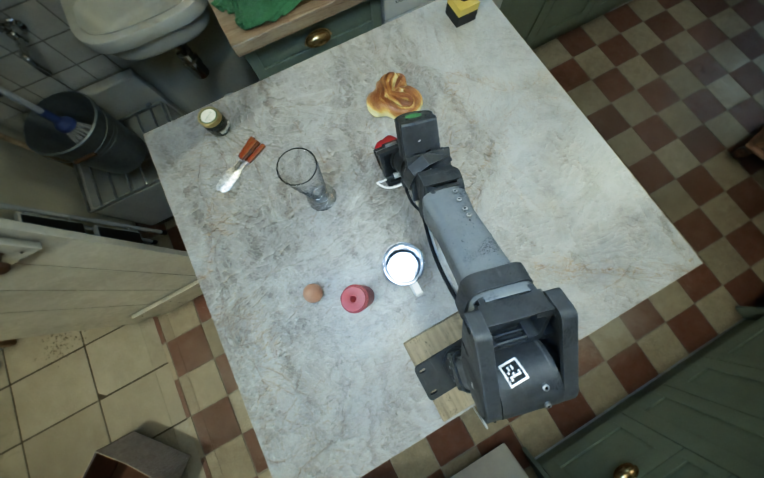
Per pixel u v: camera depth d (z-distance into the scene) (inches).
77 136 43.53
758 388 40.11
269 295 26.30
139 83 50.06
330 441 23.52
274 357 25.07
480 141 29.54
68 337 58.43
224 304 26.18
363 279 26.50
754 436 34.86
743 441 34.99
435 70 31.62
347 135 29.95
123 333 58.43
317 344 25.26
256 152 29.21
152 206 55.49
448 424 53.75
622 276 26.19
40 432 54.59
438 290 26.16
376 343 25.20
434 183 14.38
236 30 31.75
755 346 46.84
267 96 31.19
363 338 25.31
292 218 27.96
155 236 63.04
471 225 12.10
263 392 24.44
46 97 46.62
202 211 28.27
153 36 35.22
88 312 41.01
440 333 24.64
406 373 24.61
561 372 9.32
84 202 49.55
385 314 25.75
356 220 27.81
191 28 37.53
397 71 31.67
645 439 41.56
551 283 26.15
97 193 49.89
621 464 38.85
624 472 37.92
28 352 57.88
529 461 51.51
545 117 30.06
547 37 66.05
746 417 37.07
